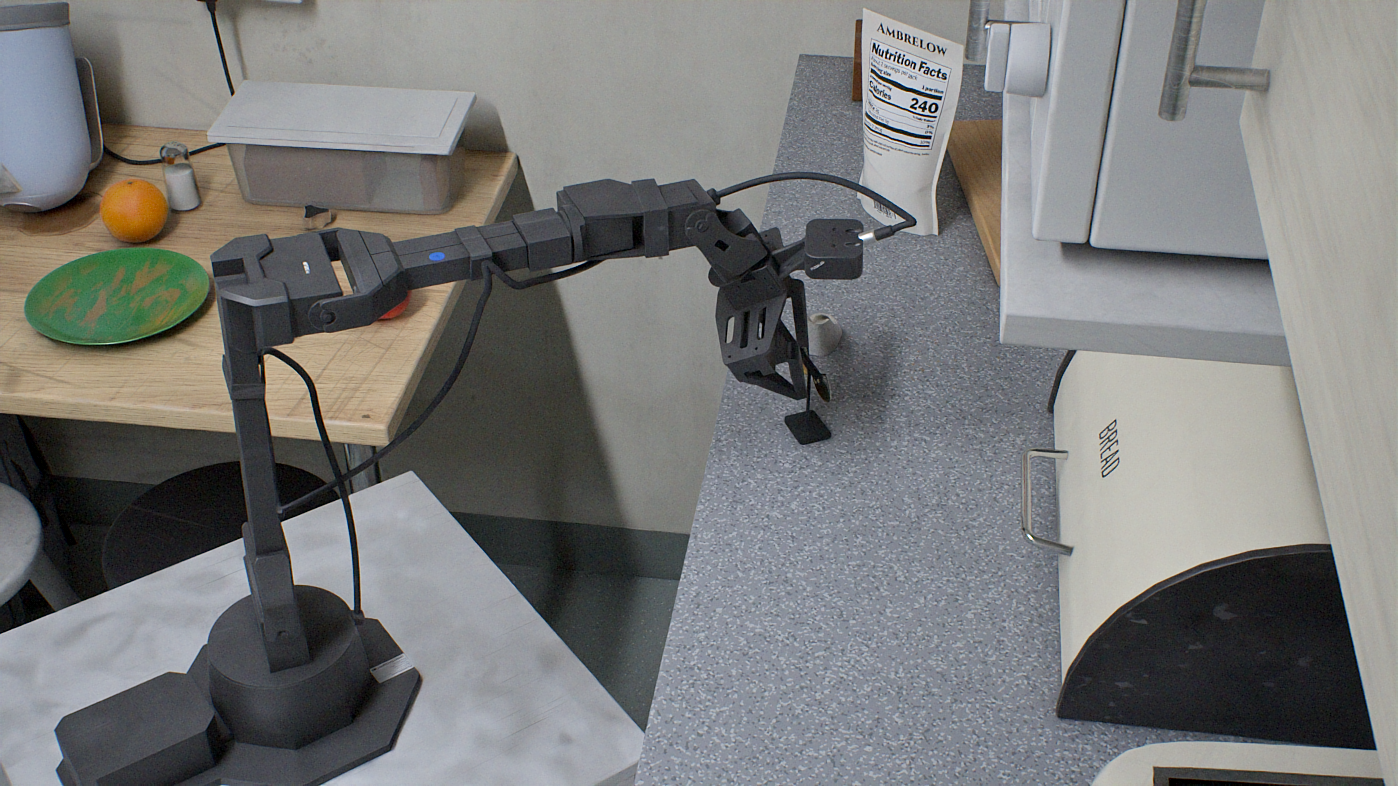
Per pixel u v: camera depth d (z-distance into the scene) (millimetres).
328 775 1453
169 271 2018
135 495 2750
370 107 2132
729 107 2193
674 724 1250
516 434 2570
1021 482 1384
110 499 2763
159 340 1924
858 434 1523
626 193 1365
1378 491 528
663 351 2440
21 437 2507
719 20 2123
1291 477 1197
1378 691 511
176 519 2136
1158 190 926
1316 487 1186
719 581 1371
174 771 1433
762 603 1351
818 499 1452
